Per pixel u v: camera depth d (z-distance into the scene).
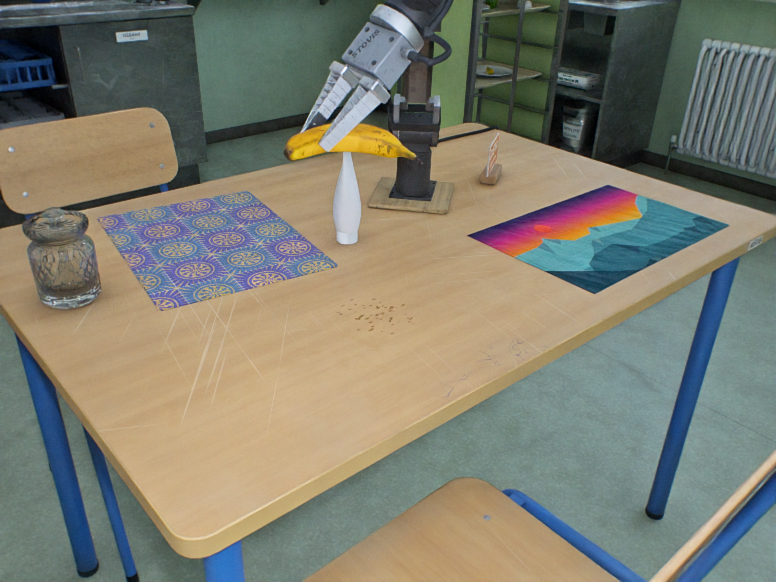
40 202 1.446
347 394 0.815
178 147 3.271
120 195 3.234
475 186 1.419
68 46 2.802
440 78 2.696
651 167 3.904
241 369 0.851
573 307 1.006
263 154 3.909
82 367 0.846
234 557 0.725
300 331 0.929
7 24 2.626
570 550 1.005
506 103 3.043
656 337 2.370
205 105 3.942
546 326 0.958
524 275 1.087
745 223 1.291
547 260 1.133
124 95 3.018
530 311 0.992
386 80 0.799
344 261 1.111
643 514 1.682
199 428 0.756
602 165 1.555
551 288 1.053
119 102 3.015
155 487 0.680
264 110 4.205
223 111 4.029
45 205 1.453
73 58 2.830
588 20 3.480
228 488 0.681
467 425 1.944
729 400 2.080
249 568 1.514
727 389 2.127
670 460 1.583
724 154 3.494
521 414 1.993
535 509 1.087
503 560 0.986
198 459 0.715
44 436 1.306
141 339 0.902
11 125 2.817
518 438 1.904
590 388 2.110
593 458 1.845
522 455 1.846
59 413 1.300
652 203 1.362
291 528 1.612
